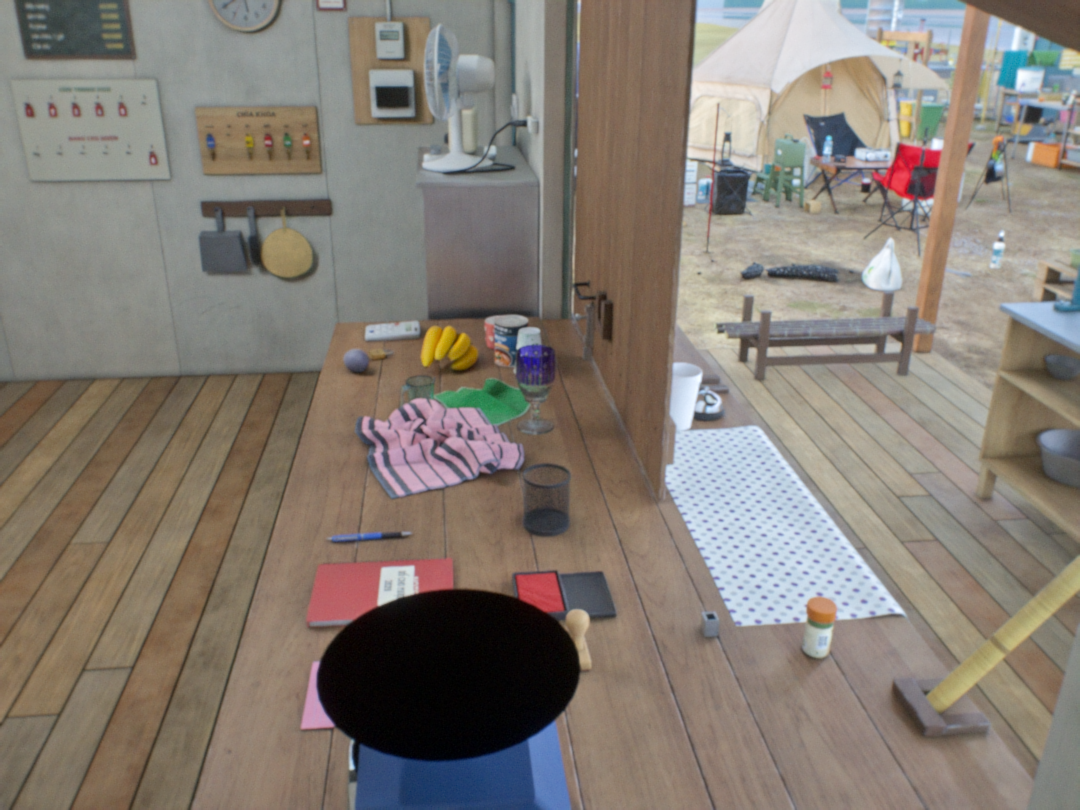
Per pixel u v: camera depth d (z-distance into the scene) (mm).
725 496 1778
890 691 1273
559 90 2535
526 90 2988
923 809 1084
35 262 4586
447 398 2194
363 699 896
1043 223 8582
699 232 8112
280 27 4296
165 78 4327
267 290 4769
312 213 4623
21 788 2316
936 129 13928
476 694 912
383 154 4569
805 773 1135
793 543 1621
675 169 1541
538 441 2000
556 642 949
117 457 4006
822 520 1685
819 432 4297
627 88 1899
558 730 1200
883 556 3325
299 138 4478
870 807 1087
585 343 2584
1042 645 2862
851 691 1272
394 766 871
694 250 7507
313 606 1423
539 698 895
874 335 4922
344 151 4543
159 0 4197
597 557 1580
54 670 2721
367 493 1780
